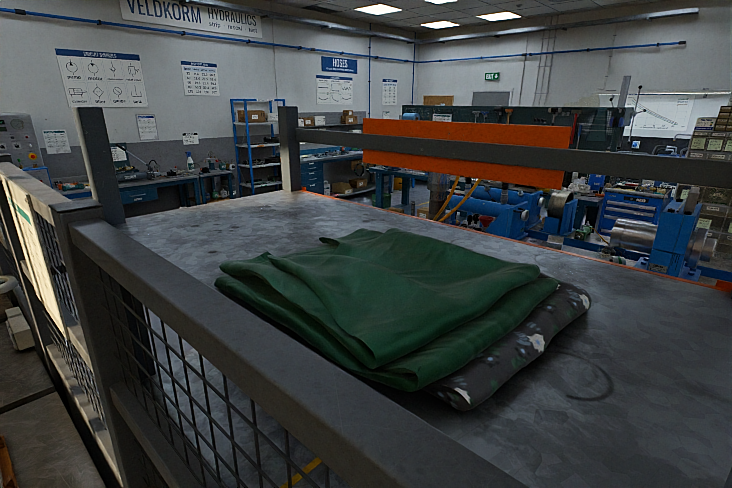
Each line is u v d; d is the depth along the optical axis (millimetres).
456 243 632
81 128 649
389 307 369
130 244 531
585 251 2326
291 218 760
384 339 311
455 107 5400
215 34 5514
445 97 8589
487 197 2935
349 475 234
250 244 622
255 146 5893
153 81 5087
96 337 692
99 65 4638
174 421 713
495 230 2442
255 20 5866
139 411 667
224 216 770
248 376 298
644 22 6080
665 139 6241
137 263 470
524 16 6928
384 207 6336
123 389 718
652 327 400
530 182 614
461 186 4852
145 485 828
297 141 963
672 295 466
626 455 255
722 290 481
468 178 2560
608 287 485
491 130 636
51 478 1042
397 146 756
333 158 6842
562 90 7045
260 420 715
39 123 4373
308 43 6646
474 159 655
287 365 291
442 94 8636
